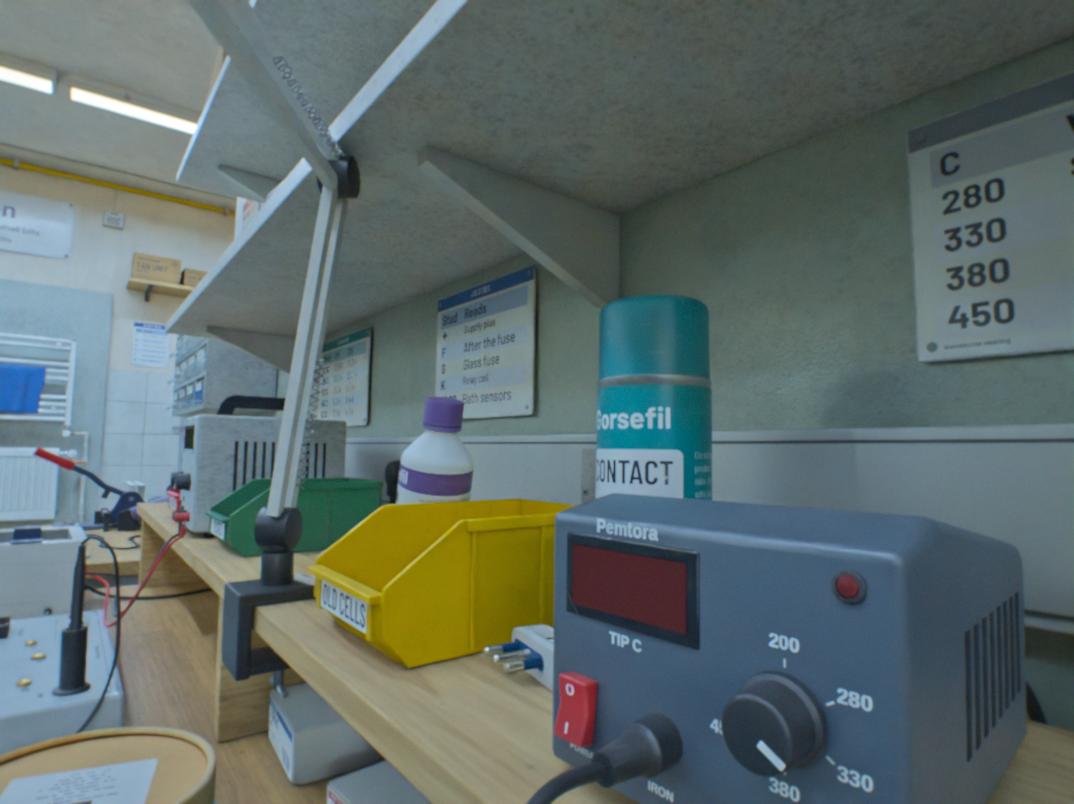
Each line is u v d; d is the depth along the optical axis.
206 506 0.719
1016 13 0.294
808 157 0.429
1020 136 0.324
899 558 0.133
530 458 0.598
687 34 0.320
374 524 0.404
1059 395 0.310
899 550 0.135
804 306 0.426
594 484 0.499
